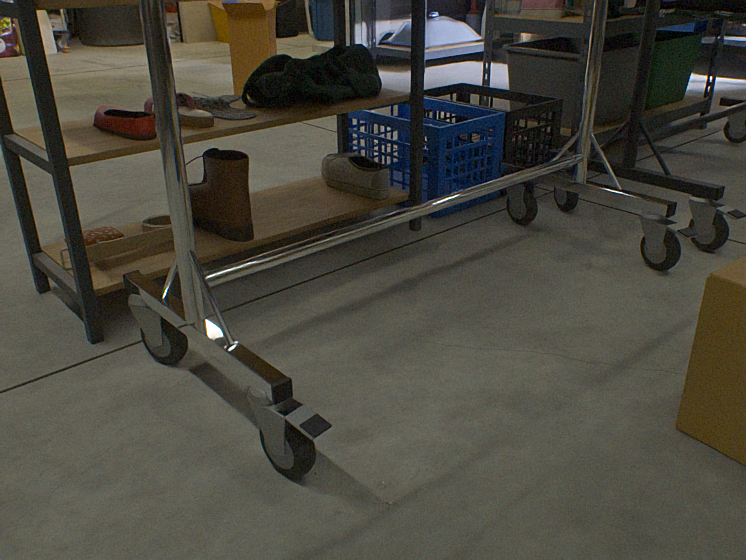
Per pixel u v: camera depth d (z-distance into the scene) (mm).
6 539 920
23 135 1404
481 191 1480
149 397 1203
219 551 895
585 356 1303
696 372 1049
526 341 1355
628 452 1058
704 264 1666
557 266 1668
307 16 6064
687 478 1005
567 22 2189
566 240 1812
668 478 1006
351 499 975
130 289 1267
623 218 1951
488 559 877
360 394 1202
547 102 2118
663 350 1319
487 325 1414
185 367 1288
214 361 1305
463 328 1404
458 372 1260
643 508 953
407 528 925
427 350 1330
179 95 1595
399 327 1411
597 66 1614
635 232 1856
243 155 1542
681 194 2127
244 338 1380
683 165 2401
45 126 1184
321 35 5667
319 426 941
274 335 1389
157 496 986
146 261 1478
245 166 1502
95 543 911
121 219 1997
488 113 2032
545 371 1259
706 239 1716
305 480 1011
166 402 1189
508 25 2356
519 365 1278
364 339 1370
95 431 1121
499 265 1677
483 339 1364
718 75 3968
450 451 1064
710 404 1045
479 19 4732
